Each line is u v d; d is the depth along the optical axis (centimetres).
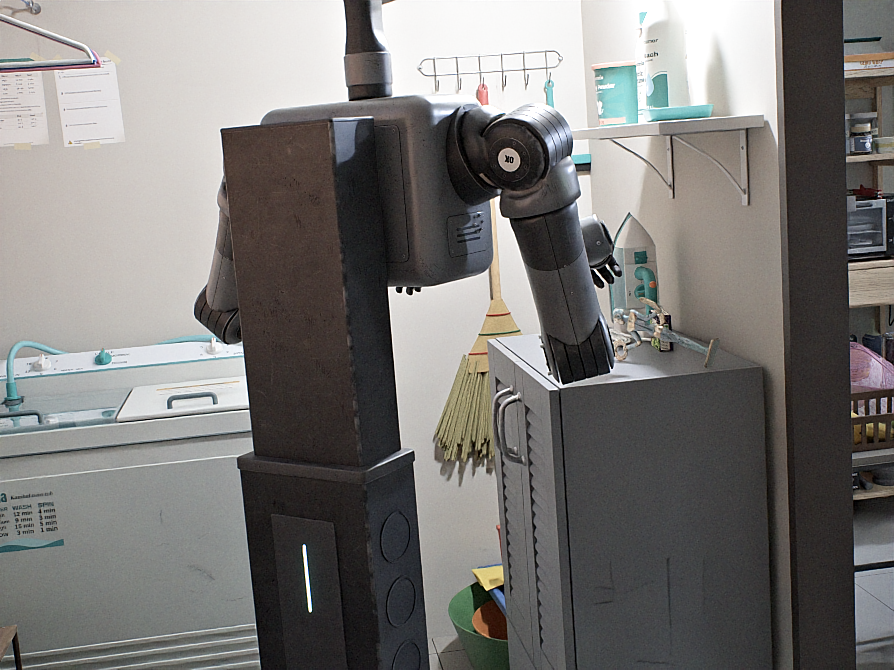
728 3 211.3
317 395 146.0
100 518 258.2
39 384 287.0
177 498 260.2
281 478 149.8
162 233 297.4
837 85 193.1
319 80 297.9
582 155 308.3
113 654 263.1
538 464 217.8
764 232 205.5
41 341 296.6
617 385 203.1
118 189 294.1
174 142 294.6
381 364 147.0
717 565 211.1
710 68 222.7
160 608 263.2
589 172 312.4
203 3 290.8
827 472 203.0
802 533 204.0
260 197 145.5
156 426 257.4
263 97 296.4
